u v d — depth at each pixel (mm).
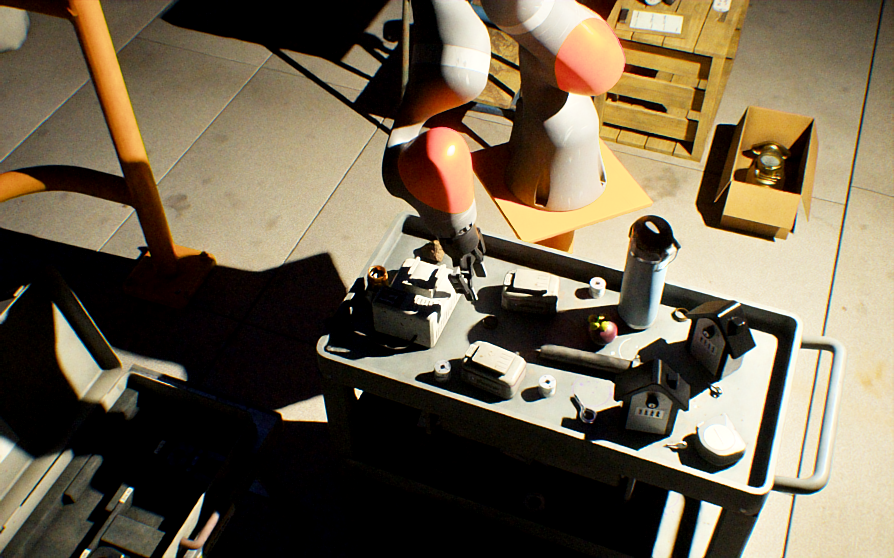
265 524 2589
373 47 4062
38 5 2445
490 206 3403
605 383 1893
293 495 2646
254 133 3693
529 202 2232
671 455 1782
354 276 3188
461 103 1711
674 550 2013
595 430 1821
